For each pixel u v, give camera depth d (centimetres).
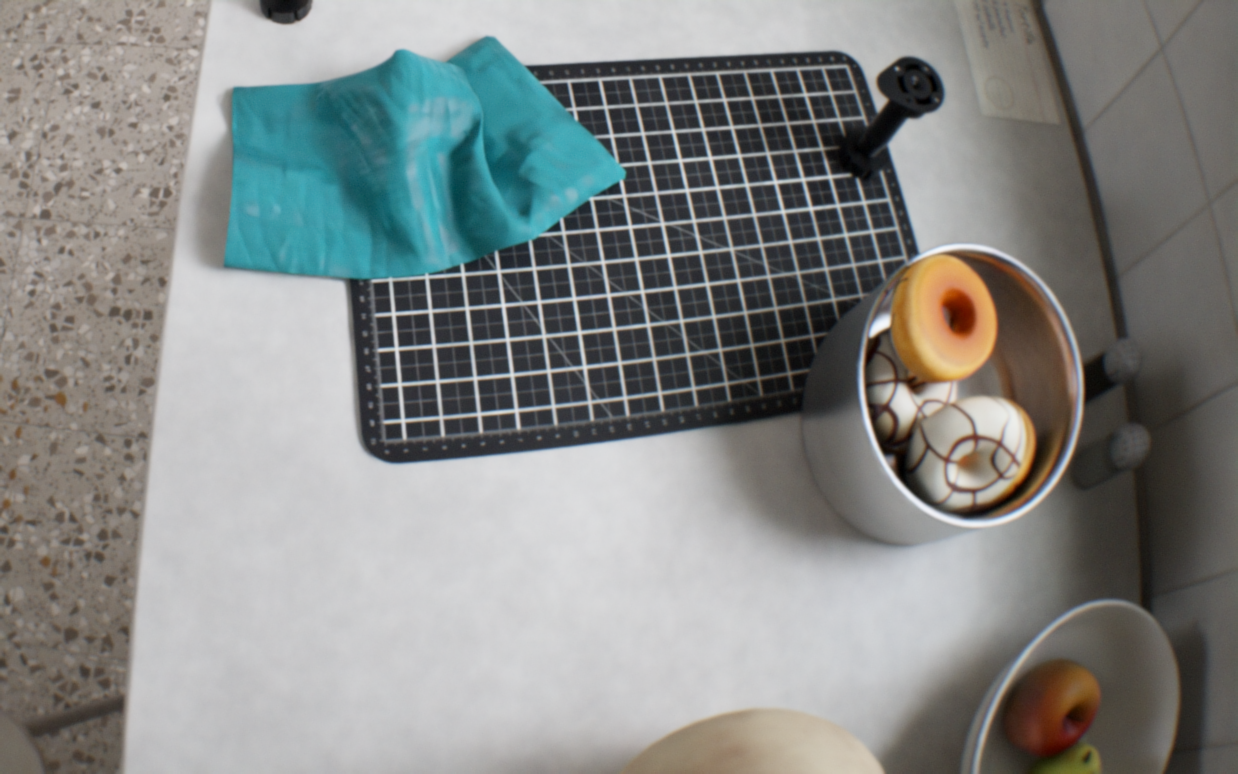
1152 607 55.1
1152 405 62.6
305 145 76.9
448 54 81.4
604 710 56.0
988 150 77.0
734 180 75.4
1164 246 64.3
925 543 60.4
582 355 68.6
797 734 42.2
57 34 174.8
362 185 73.6
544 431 65.8
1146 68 68.4
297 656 58.3
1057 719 45.4
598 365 68.2
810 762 38.9
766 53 81.4
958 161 76.5
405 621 59.6
